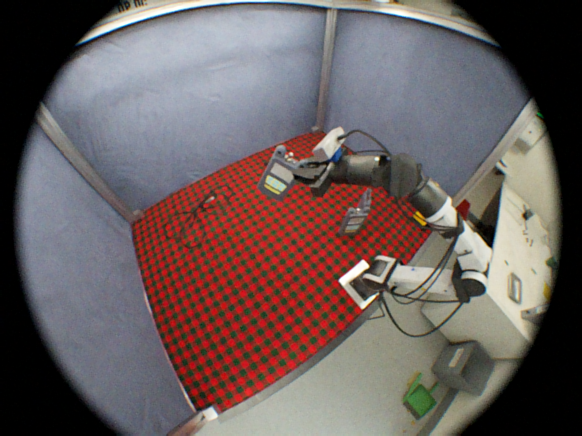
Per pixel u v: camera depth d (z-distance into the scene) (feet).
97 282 1.210
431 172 2.313
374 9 1.414
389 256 2.253
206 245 2.349
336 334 1.759
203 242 2.373
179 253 2.273
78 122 1.233
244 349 1.672
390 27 1.532
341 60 2.462
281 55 2.227
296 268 2.191
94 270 1.231
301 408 3.136
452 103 1.556
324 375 3.590
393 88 2.109
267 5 1.521
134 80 1.400
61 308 0.688
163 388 1.143
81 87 1.036
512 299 2.076
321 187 1.047
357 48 2.108
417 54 1.530
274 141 3.498
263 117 2.938
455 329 3.310
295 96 2.959
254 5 1.460
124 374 0.876
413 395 3.033
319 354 1.654
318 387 3.426
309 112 3.446
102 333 0.935
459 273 0.831
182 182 2.867
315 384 3.472
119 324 1.196
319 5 1.682
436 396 2.897
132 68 1.291
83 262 1.121
